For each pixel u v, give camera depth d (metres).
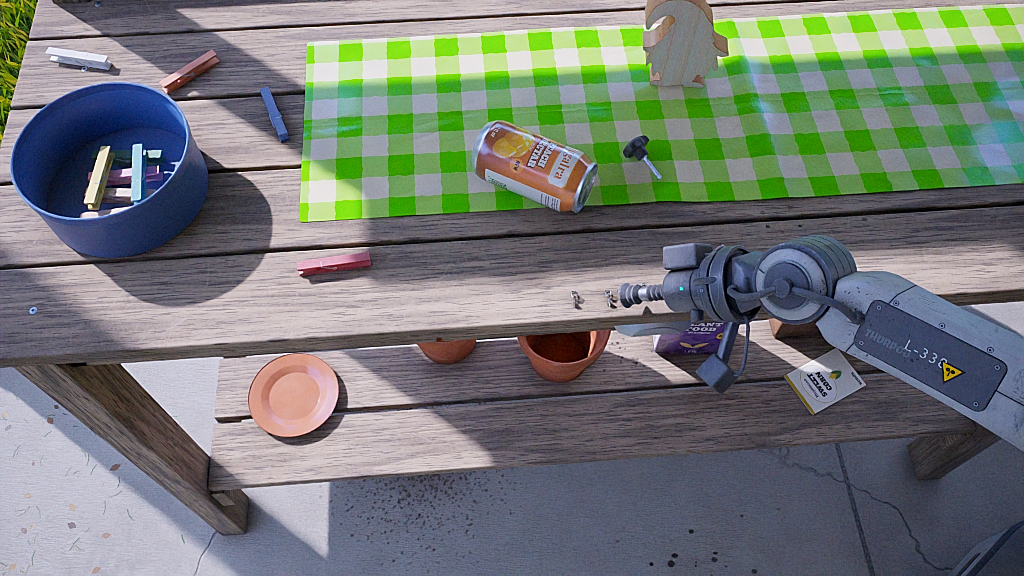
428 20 1.046
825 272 0.672
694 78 0.978
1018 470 1.652
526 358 1.480
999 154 0.951
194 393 1.708
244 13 1.042
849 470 1.648
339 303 0.852
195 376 1.725
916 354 0.637
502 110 0.971
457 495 1.616
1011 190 0.928
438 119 0.964
